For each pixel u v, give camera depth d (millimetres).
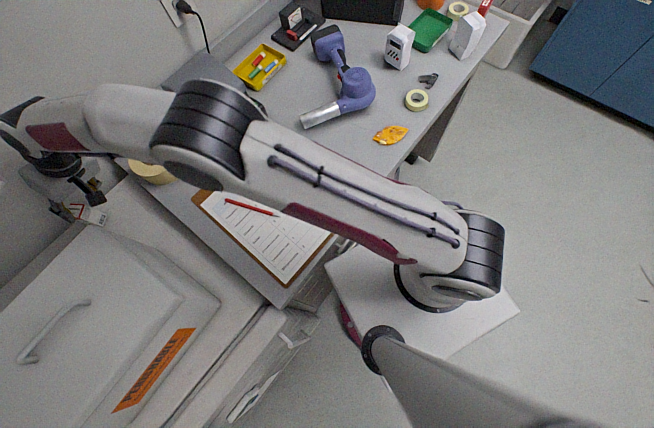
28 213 696
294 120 777
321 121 736
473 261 413
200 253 713
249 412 1192
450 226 383
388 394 1314
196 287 627
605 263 1464
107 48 633
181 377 619
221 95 293
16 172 630
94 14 583
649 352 1319
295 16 861
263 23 893
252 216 682
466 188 1646
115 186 792
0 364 460
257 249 653
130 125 301
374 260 651
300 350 1396
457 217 415
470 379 149
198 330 624
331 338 1408
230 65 859
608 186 1607
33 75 563
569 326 1373
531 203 1595
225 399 623
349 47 860
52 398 439
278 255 646
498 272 426
